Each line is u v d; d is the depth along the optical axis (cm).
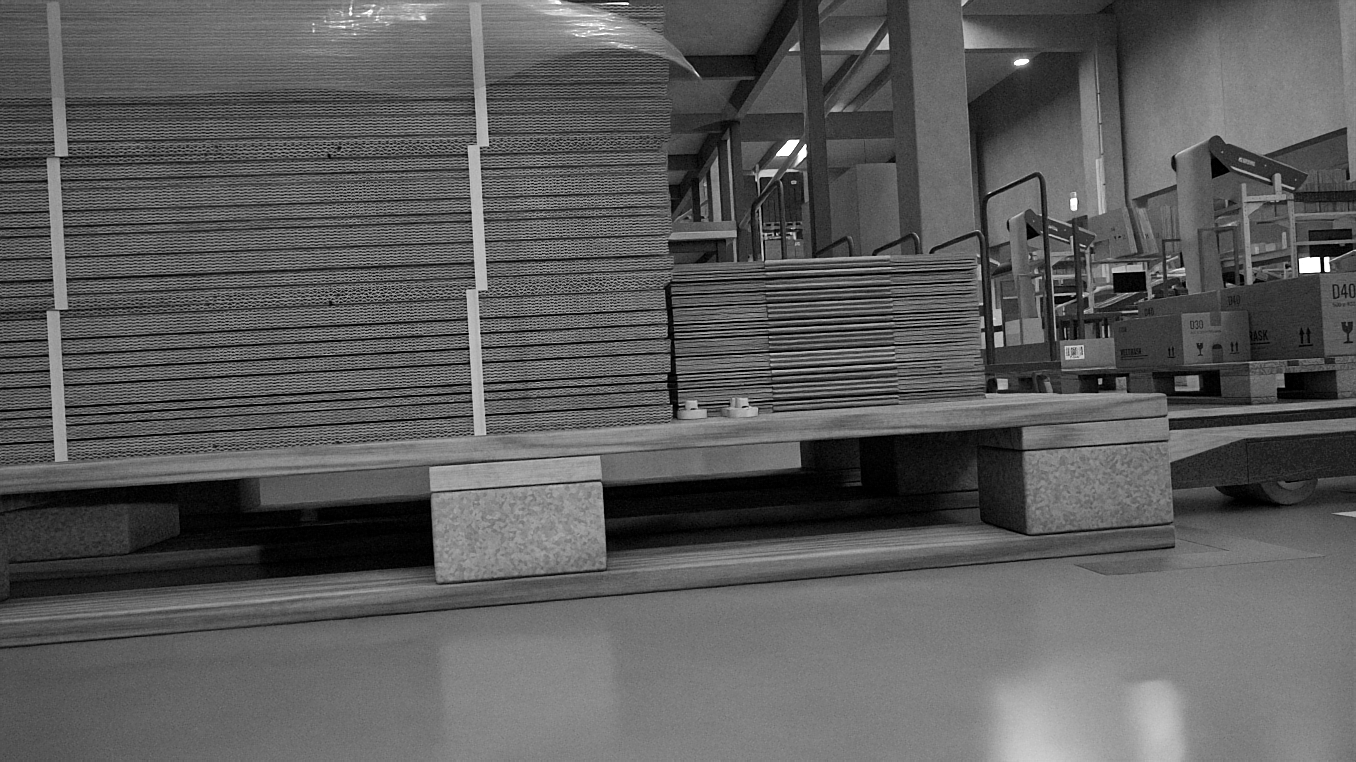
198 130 79.2
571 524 79.1
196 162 79.8
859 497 118.0
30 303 77.4
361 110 81.2
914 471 117.0
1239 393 321.5
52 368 77.8
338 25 81.1
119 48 78.6
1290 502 105.6
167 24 79.2
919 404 94.6
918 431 83.0
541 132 83.6
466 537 78.0
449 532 77.8
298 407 80.0
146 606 76.0
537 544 78.7
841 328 98.2
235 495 142.3
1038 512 84.3
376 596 77.1
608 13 84.8
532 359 84.3
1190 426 141.4
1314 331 331.3
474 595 78.0
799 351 105.4
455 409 81.4
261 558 107.2
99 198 78.3
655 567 80.1
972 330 100.3
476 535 78.1
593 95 84.1
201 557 106.4
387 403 80.8
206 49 79.6
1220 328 358.9
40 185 77.9
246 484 145.5
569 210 84.3
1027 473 84.2
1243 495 109.7
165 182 79.1
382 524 118.8
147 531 110.3
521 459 78.8
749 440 81.1
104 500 105.2
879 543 85.1
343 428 80.4
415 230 81.6
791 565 81.4
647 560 83.4
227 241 79.5
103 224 78.6
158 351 79.0
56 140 77.5
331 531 114.9
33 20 78.2
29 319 78.7
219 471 75.6
